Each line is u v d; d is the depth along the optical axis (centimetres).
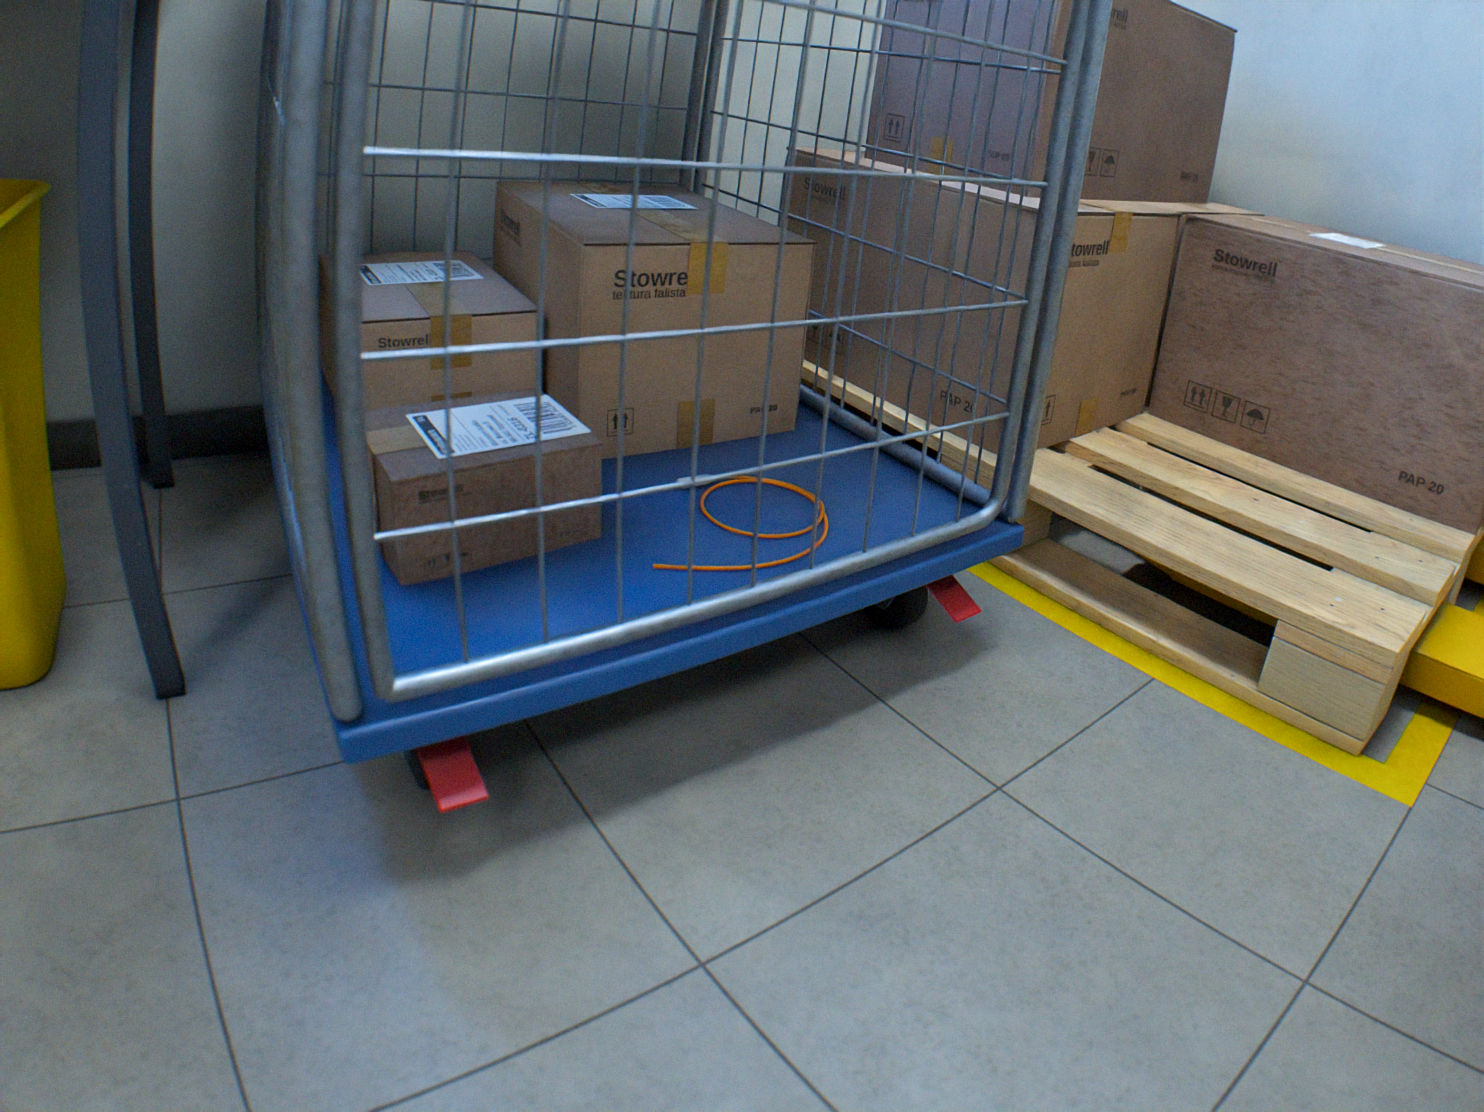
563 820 58.6
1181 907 61.3
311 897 42.2
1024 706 87.3
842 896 58.2
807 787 69.8
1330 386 126.6
